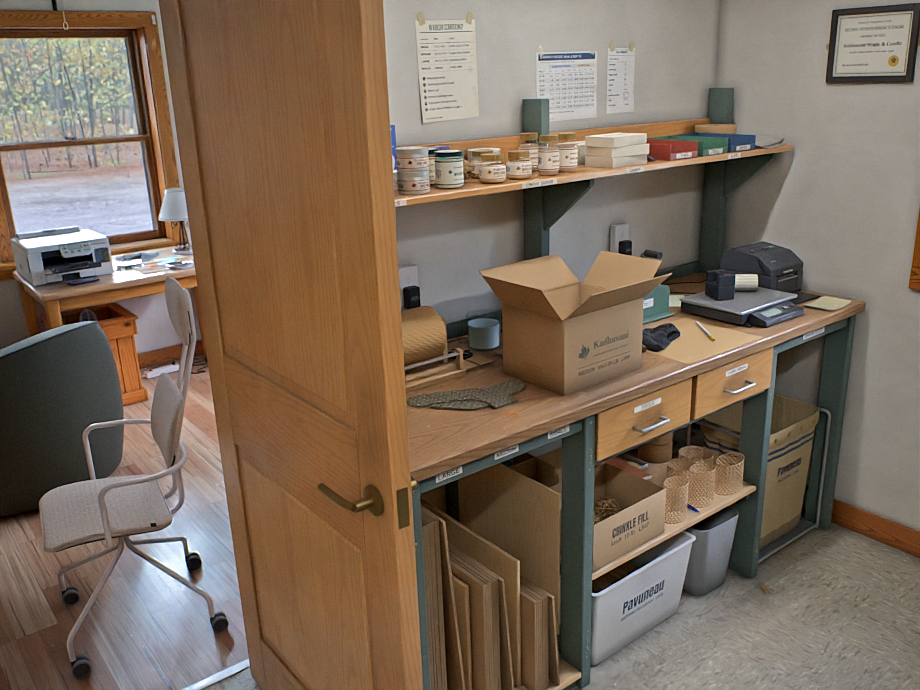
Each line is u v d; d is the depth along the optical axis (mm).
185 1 1764
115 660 2564
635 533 2399
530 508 2370
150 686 2448
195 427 4285
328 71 1356
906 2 2592
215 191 1862
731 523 2736
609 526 2309
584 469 2157
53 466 3416
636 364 2298
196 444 4083
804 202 3010
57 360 3373
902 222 2750
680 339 2541
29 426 3310
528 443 2012
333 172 1431
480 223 2624
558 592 2352
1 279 4592
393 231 1374
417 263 2507
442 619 1977
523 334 2206
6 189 4639
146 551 3160
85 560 2749
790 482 2981
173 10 1820
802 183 3000
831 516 3143
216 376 2121
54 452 3401
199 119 1845
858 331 2954
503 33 2509
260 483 2045
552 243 2841
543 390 2174
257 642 2341
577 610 2310
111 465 3719
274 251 1682
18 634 2701
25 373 3279
